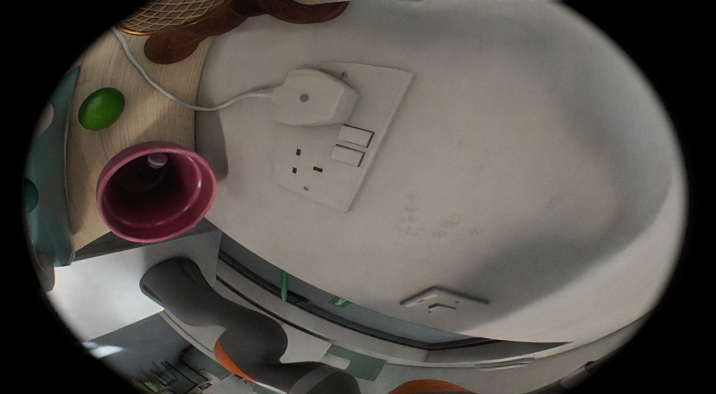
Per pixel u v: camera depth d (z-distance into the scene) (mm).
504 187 102
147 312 245
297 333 839
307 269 268
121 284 178
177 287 293
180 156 153
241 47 106
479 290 157
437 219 136
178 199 186
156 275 276
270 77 120
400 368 1065
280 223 223
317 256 232
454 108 90
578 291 96
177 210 178
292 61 105
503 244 121
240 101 146
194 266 412
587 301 89
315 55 97
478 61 64
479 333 215
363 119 108
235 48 108
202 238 448
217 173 231
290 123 105
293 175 158
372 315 730
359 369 901
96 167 83
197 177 184
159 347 653
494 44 50
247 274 1051
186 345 1188
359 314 780
